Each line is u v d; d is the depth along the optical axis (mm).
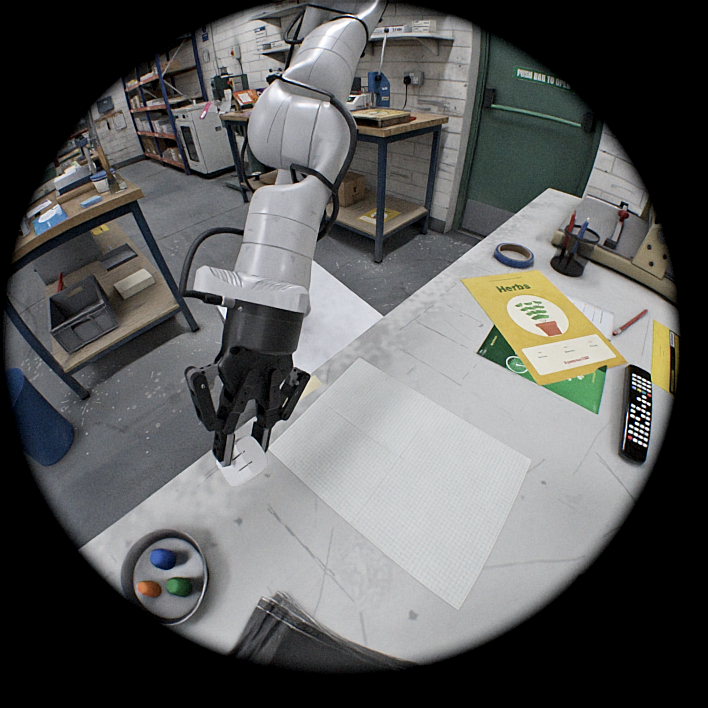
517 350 505
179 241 2613
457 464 377
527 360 489
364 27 298
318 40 266
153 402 1407
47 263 1799
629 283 631
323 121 245
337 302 878
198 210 3114
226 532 331
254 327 258
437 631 252
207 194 3466
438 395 452
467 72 1619
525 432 400
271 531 332
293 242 259
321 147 253
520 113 1618
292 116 242
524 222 853
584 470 353
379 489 361
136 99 4282
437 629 254
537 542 302
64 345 1321
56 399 1428
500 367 483
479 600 269
